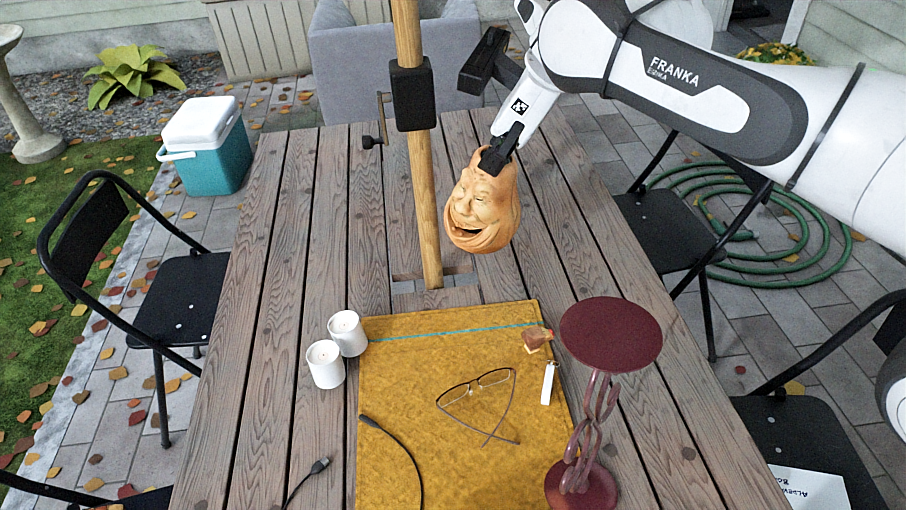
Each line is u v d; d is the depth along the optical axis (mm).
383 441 885
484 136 1560
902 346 382
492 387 946
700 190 2541
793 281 2064
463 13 2365
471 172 842
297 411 942
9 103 3006
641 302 1068
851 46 2541
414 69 847
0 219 2766
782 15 3986
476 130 1591
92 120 3506
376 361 1003
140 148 3197
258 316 1129
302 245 1265
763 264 2168
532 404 916
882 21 2364
